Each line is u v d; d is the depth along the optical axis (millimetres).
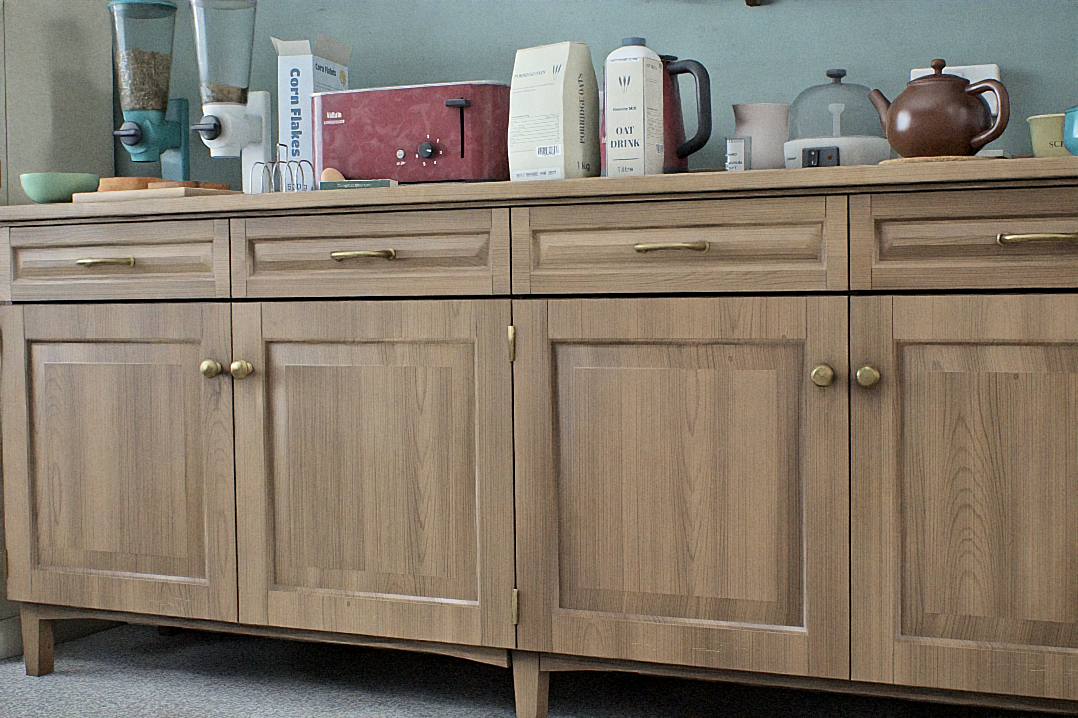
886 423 2311
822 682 2395
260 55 3375
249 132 3165
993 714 2716
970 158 2275
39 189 3002
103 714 2797
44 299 2986
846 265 2326
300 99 3052
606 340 2497
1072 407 2199
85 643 3373
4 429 3044
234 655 3248
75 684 3016
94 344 2949
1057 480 2212
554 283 2530
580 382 2519
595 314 2502
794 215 2357
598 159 2586
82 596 2978
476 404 2601
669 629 2472
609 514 2508
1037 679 2234
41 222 2972
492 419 2588
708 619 2451
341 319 2704
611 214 2483
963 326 2258
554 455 2549
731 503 2420
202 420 2849
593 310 2503
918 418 2294
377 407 2682
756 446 2399
